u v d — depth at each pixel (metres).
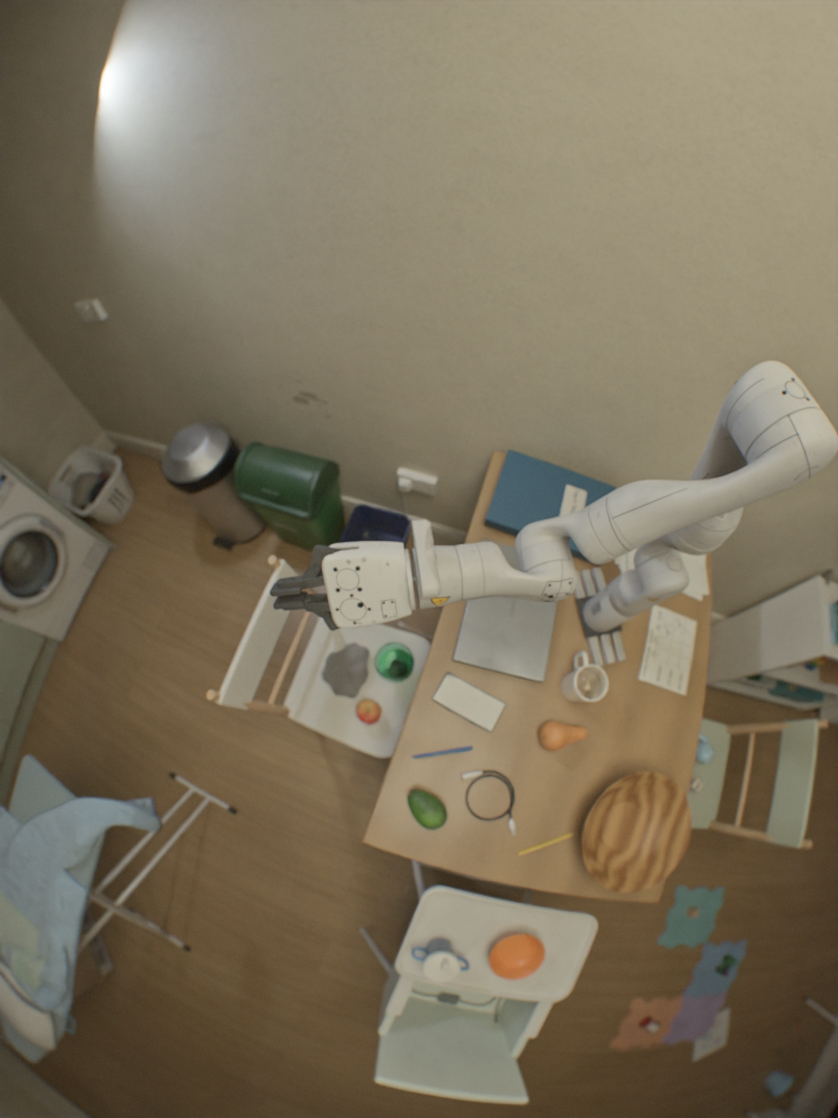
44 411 1.500
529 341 0.789
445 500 1.513
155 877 1.136
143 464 2.024
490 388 0.953
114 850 1.159
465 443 1.180
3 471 1.041
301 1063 0.779
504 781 0.769
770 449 0.256
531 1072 0.771
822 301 0.413
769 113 0.216
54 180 0.515
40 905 0.449
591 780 0.770
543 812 0.743
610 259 0.558
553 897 1.186
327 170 0.536
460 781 0.775
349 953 1.073
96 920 0.979
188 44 0.273
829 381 0.525
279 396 1.241
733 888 1.117
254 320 0.950
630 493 0.376
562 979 0.550
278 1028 0.866
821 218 0.302
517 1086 0.353
